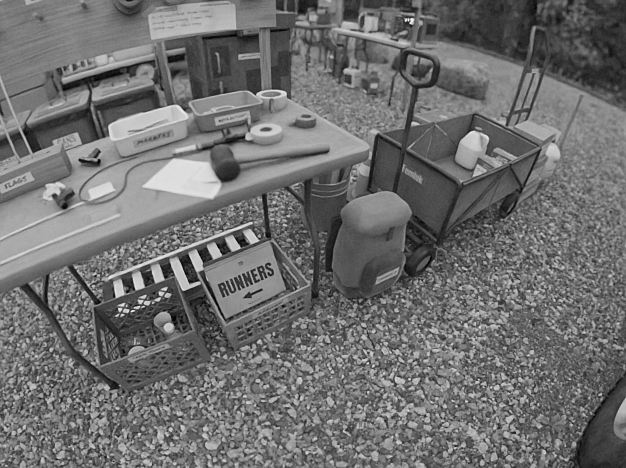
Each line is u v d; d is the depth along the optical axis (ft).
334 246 4.205
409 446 2.957
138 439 2.870
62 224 2.034
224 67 6.866
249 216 5.905
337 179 5.484
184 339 3.198
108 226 2.029
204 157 2.764
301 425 3.161
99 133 9.121
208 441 2.972
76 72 6.594
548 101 14.505
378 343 4.000
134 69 12.203
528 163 4.924
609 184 7.677
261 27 3.308
